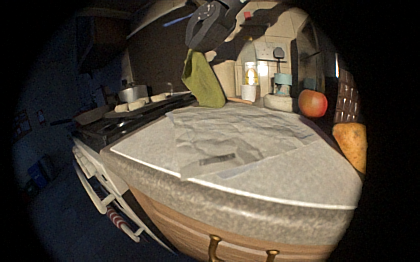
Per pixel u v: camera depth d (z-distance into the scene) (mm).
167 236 353
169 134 173
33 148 1142
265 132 138
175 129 185
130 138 183
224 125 172
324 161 70
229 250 160
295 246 82
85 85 1435
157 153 129
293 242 51
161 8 412
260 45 334
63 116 1777
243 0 99
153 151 135
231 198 73
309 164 74
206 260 353
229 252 167
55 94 1452
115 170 154
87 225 793
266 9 210
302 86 248
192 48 216
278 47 282
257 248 115
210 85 272
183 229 201
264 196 64
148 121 367
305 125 138
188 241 245
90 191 265
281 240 56
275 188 66
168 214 189
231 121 186
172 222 214
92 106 809
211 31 170
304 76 219
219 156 108
